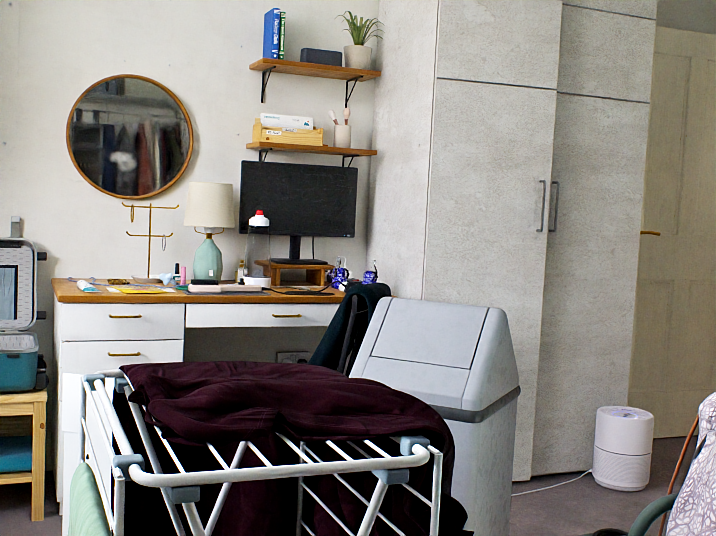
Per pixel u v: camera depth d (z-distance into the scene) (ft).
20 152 10.137
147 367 4.601
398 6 11.046
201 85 10.897
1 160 10.064
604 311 11.300
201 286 9.392
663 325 13.340
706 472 3.487
